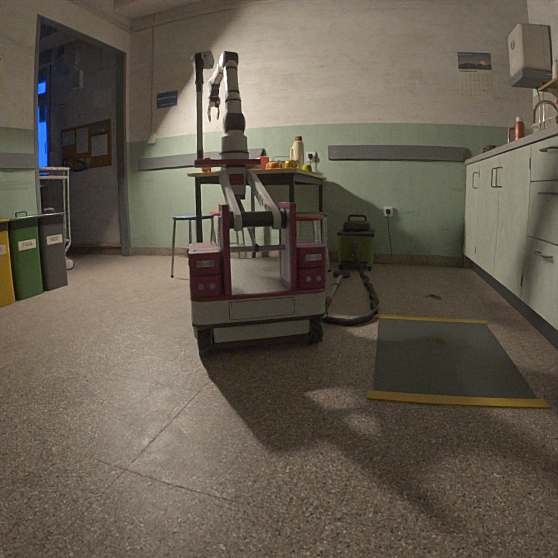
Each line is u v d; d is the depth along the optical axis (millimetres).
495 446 821
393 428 943
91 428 924
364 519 647
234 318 1365
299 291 1413
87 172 3917
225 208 1284
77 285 2577
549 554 491
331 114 3109
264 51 3132
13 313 1898
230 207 1452
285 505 694
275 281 1559
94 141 3794
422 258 3148
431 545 567
